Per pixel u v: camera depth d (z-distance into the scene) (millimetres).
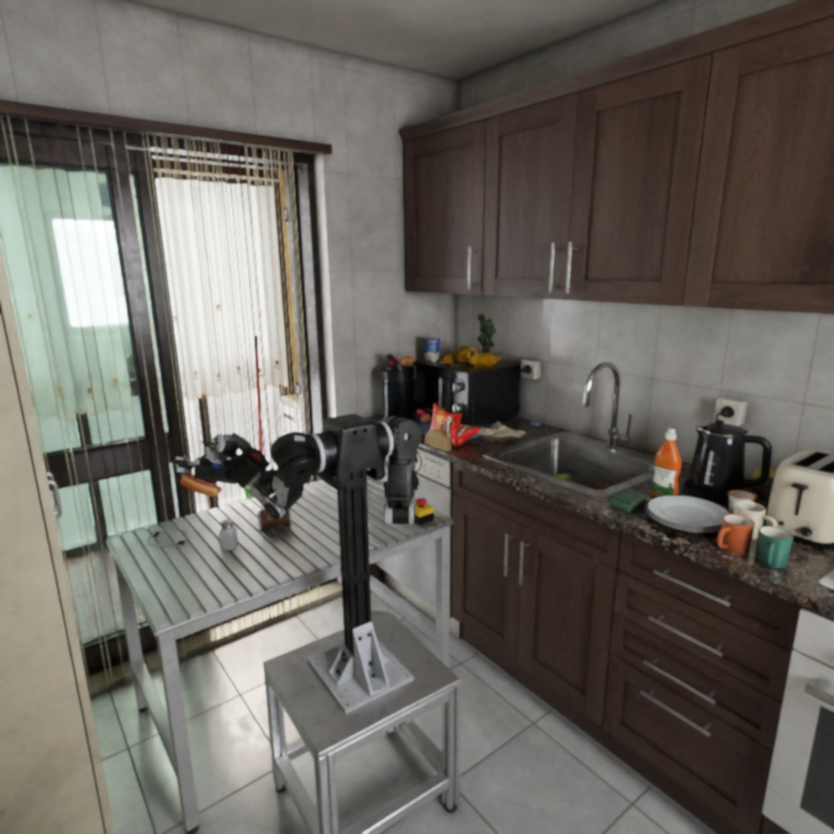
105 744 2008
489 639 2259
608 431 2225
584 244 1891
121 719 2115
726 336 1899
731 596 1448
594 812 1742
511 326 2660
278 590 1695
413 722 1906
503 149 2108
